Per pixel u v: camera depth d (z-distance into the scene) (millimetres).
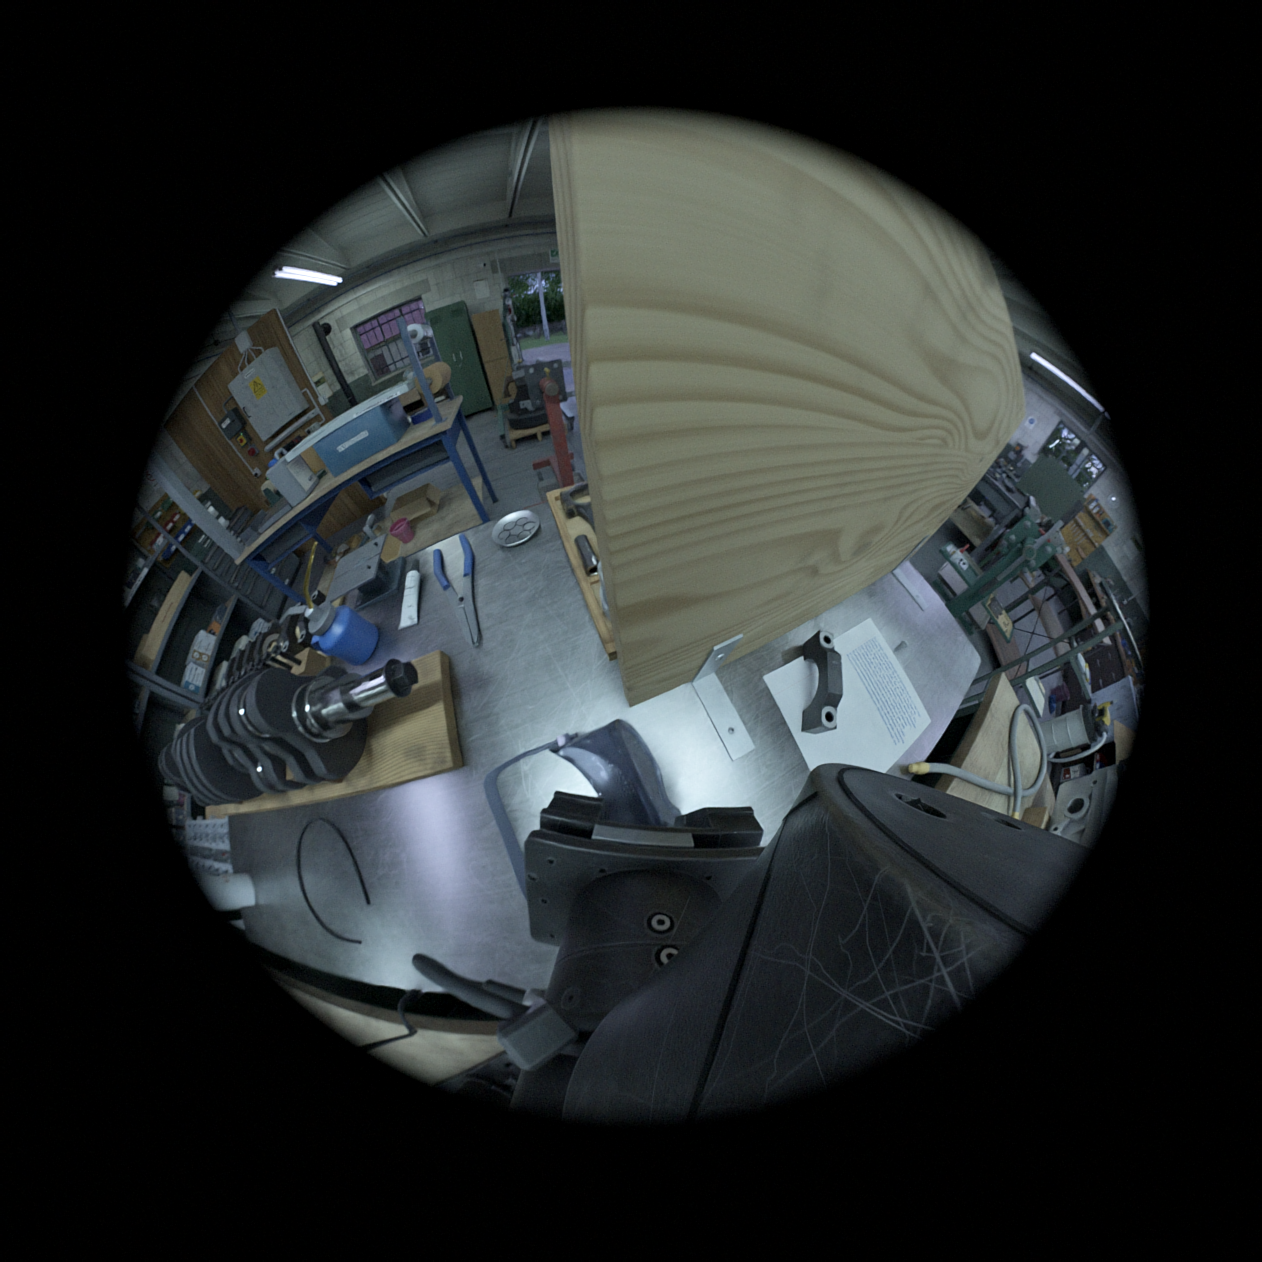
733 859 73
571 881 73
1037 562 422
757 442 60
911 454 90
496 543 414
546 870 74
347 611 267
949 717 244
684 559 94
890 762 228
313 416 998
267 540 650
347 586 299
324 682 166
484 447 2483
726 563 108
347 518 1884
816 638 284
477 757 248
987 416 77
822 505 99
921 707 258
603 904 59
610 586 96
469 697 283
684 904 58
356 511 1900
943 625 327
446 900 159
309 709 138
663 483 62
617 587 91
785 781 234
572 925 55
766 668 301
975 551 1453
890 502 128
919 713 254
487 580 373
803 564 148
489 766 244
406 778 209
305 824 158
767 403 50
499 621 336
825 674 246
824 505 100
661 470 59
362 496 1836
